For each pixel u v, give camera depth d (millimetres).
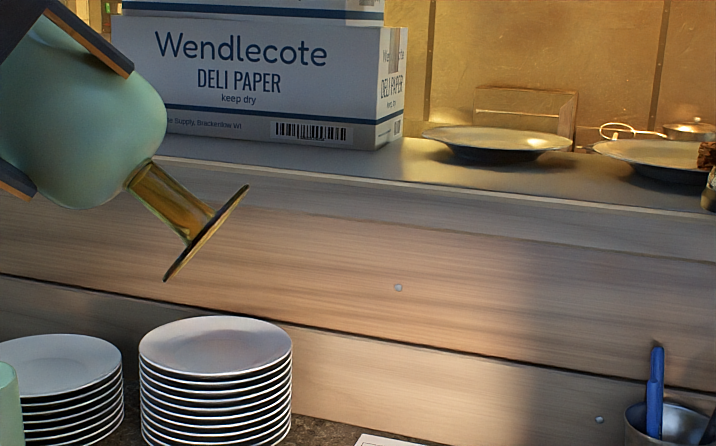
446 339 803
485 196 695
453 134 931
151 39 928
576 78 3571
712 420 676
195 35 912
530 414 788
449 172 784
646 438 672
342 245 816
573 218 672
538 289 762
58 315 949
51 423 766
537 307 766
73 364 814
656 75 3461
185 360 775
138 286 908
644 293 731
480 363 793
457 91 3752
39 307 956
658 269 723
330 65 878
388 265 805
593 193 716
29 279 959
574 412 774
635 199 698
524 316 772
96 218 905
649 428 672
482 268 775
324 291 835
